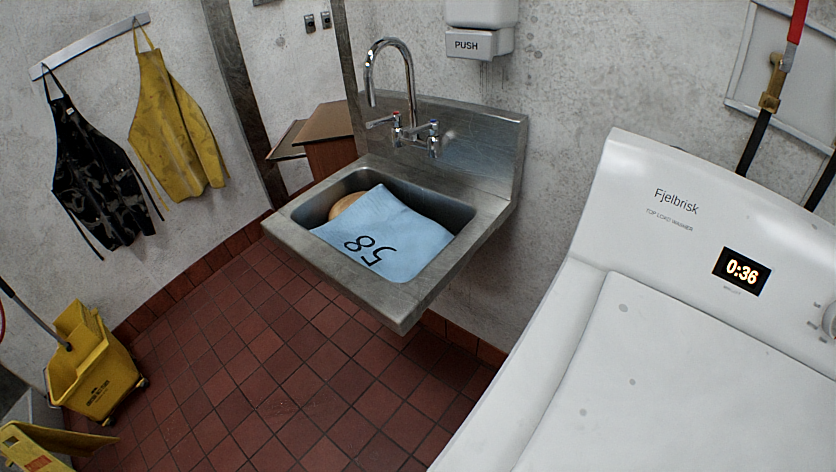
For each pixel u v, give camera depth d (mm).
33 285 814
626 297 360
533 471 233
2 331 566
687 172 324
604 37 391
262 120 1667
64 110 726
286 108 1762
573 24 408
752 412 216
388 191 757
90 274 1092
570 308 386
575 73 459
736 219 293
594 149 520
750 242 285
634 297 359
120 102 974
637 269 390
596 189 404
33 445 457
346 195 807
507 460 262
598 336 326
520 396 310
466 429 290
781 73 213
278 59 1565
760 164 322
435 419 1113
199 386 1209
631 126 450
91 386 852
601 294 372
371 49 465
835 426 153
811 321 232
